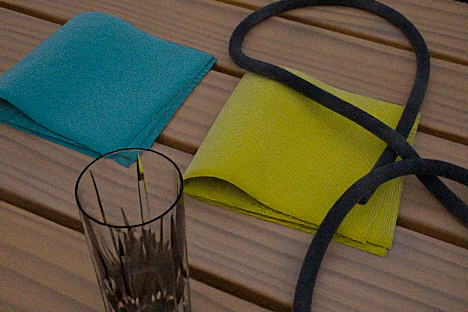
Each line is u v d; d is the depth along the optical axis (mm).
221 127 440
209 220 405
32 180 429
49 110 462
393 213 405
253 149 421
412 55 519
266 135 433
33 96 462
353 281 374
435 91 489
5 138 456
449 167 405
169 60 509
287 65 511
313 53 522
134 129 454
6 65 513
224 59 517
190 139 455
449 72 504
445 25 547
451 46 527
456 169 406
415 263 382
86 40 505
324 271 379
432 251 388
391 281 374
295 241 394
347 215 400
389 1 573
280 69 463
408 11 562
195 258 385
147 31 544
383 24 549
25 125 459
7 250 390
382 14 551
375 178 394
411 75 502
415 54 520
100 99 476
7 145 452
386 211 404
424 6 567
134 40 519
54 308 363
